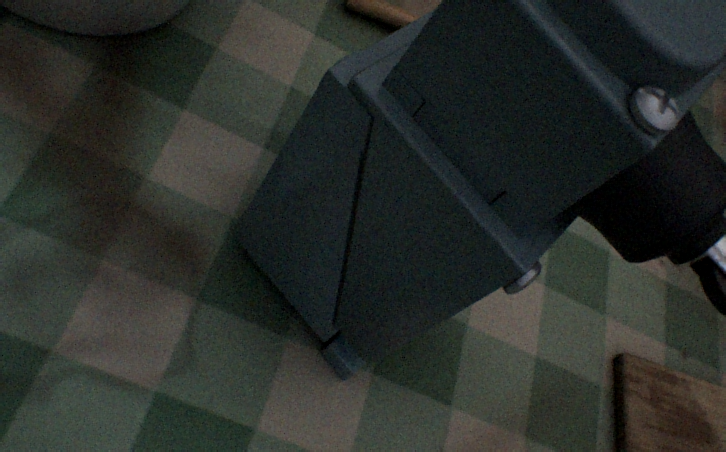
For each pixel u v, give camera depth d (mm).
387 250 129
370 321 146
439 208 113
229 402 156
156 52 188
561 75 89
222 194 178
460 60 99
